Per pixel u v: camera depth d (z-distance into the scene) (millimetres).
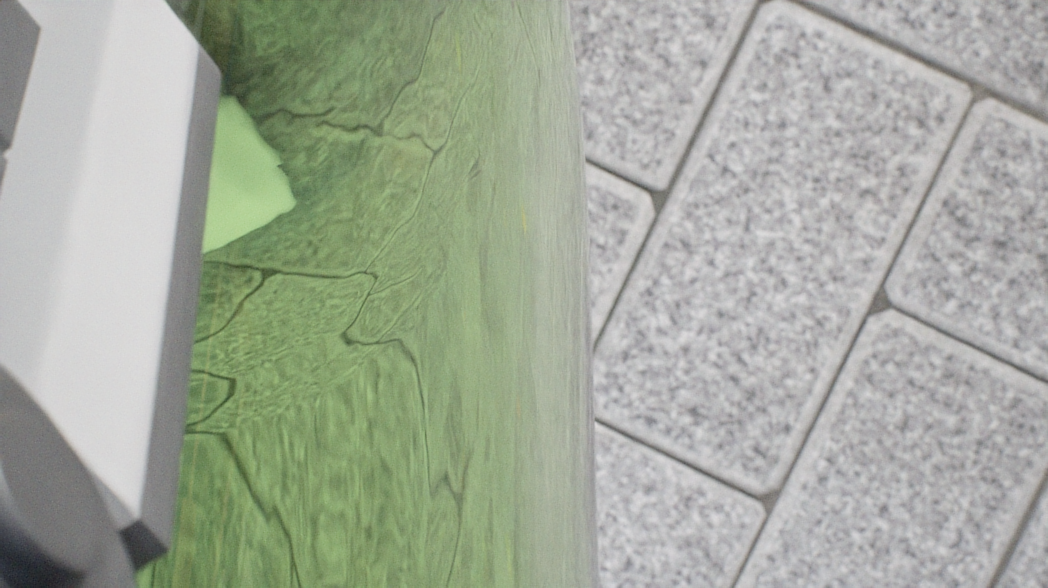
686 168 1189
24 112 95
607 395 1198
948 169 1176
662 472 1199
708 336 1191
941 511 1186
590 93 1188
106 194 88
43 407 72
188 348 87
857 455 1188
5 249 85
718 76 1185
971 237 1175
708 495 1198
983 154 1172
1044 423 1178
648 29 1183
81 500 68
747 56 1180
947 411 1182
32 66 99
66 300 80
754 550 1201
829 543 1193
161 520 78
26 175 90
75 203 85
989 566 1187
